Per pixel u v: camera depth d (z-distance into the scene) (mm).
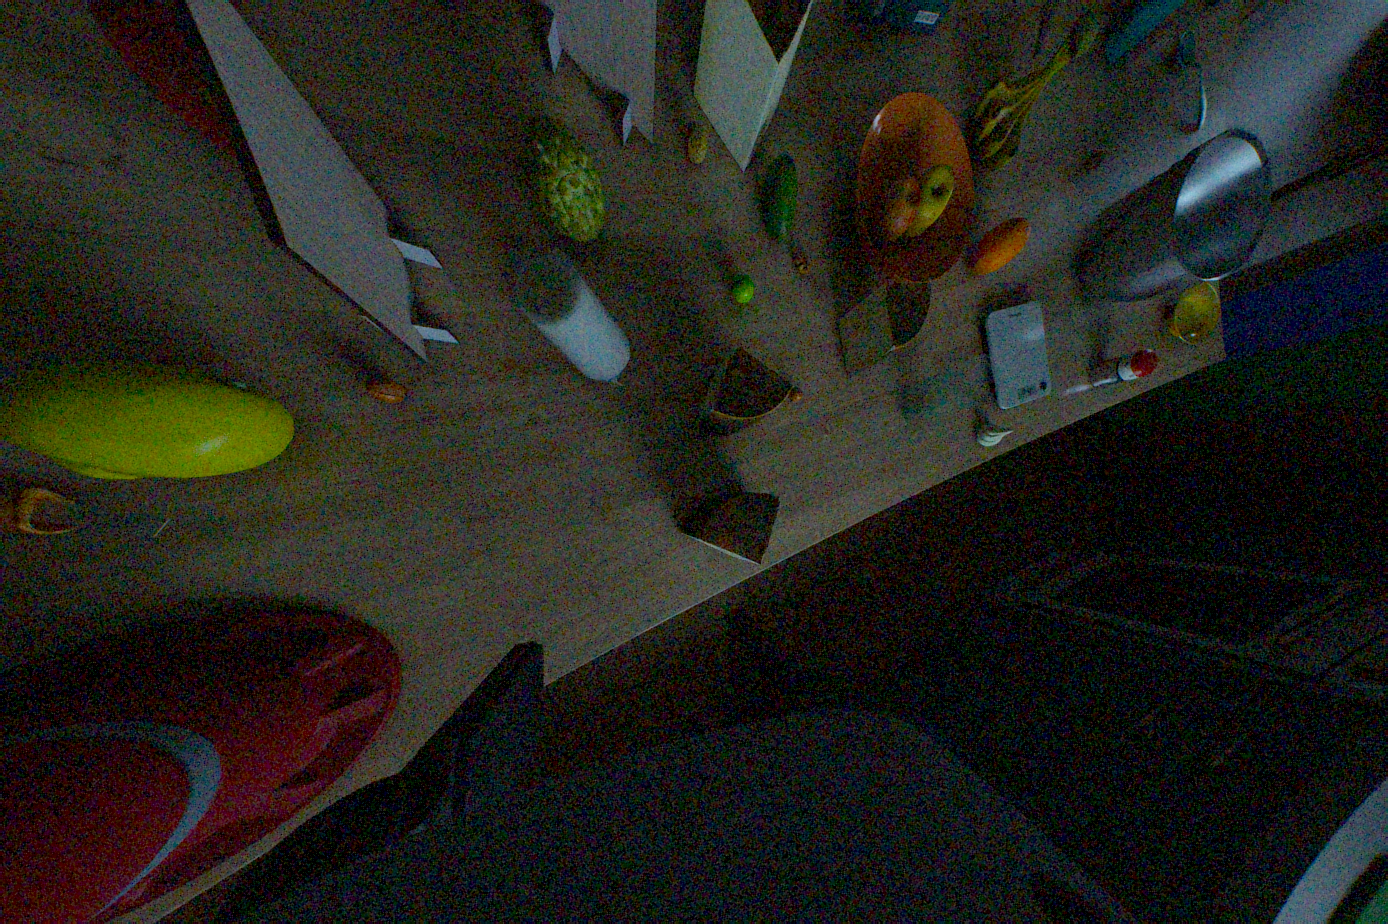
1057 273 802
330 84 370
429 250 363
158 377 282
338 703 338
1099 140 823
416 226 380
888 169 603
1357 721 1252
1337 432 1875
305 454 346
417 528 369
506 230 407
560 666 415
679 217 485
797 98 559
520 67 423
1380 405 1808
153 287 330
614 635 438
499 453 395
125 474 293
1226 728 1252
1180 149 912
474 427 388
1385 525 1901
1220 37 922
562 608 416
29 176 321
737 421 415
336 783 354
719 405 394
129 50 292
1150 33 849
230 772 281
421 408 373
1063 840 57
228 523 333
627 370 451
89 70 333
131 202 331
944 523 2002
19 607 311
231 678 302
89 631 317
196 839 287
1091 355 848
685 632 1395
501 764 79
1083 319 836
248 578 335
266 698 302
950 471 690
